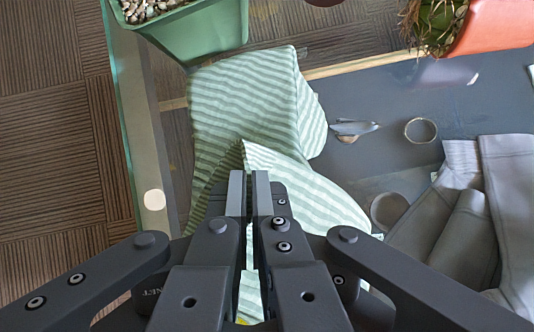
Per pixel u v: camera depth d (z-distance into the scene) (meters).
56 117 1.229
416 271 0.072
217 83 0.196
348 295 0.084
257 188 0.110
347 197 0.156
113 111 1.225
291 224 0.088
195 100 0.198
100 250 1.174
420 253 0.220
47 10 1.275
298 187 0.143
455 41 0.191
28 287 1.168
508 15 0.181
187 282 0.061
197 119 0.198
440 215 0.220
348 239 0.081
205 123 0.195
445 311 0.062
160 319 0.053
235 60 0.203
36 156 1.216
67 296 0.063
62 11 1.273
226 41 0.222
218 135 0.193
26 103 1.238
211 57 0.238
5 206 1.200
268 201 0.102
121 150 1.209
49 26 1.268
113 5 0.163
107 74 1.241
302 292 0.059
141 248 0.076
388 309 0.085
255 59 0.201
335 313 0.055
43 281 1.168
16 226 1.191
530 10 0.180
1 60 1.259
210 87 0.196
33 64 1.254
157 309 0.055
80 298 0.062
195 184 0.193
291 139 0.170
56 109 1.233
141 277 0.072
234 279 0.089
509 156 0.214
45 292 0.063
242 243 0.098
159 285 0.078
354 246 0.080
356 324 0.081
